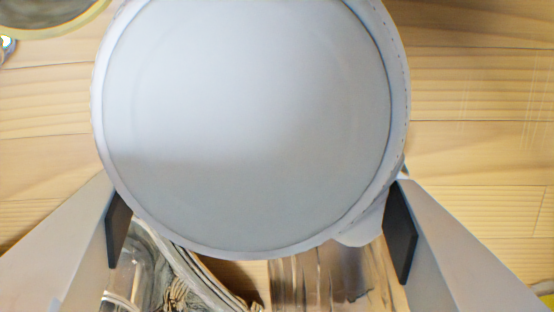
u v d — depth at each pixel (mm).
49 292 129
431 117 335
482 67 314
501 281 134
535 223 373
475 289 131
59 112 348
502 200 365
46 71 333
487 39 304
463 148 345
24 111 349
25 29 230
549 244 382
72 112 348
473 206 369
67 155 366
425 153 350
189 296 377
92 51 324
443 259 142
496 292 130
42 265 137
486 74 316
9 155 368
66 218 156
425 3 296
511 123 333
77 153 365
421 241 153
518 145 341
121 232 177
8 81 337
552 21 294
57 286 130
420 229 155
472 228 379
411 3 297
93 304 155
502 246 386
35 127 355
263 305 430
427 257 148
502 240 383
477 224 377
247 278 416
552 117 328
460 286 132
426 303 147
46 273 135
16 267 137
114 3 307
